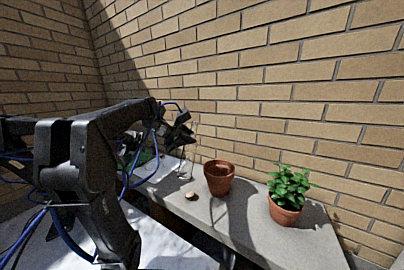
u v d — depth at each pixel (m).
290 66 0.486
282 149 0.584
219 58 0.614
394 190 0.437
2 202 0.843
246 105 0.610
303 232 0.441
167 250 0.409
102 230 0.238
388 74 0.377
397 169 0.421
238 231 0.449
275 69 0.513
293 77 0.491
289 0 0.440
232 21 0.543
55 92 0.987
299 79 0.483
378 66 0.382
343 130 0.460
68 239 0.232
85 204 0.199
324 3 0.401
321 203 0.549
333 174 0.513
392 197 0.442
